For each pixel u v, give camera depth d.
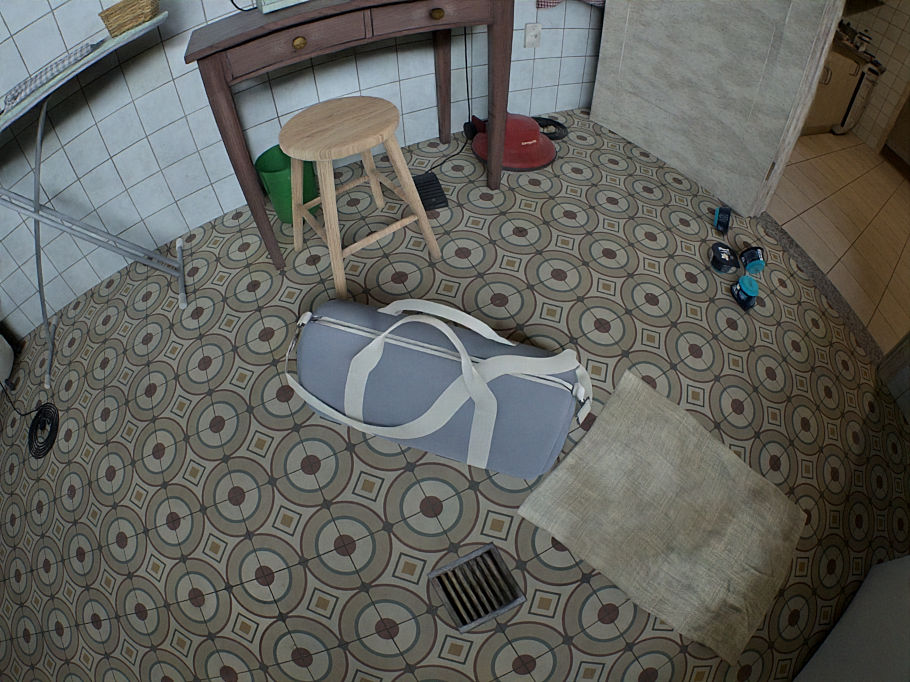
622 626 0.694
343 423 0.908
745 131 1.154
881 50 1.642
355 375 0.796
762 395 0.969
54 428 0.936
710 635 0.642
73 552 0.730
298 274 1.240
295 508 0.864
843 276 1.234
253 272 1.255
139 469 0.894
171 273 1.212
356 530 0.840
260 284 1.225
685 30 1.066
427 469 0.915
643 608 0.710
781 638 0.586
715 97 1.168
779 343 1.060
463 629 0.719
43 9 0.472
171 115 1.029
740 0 0.792
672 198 1.431
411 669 0.669
